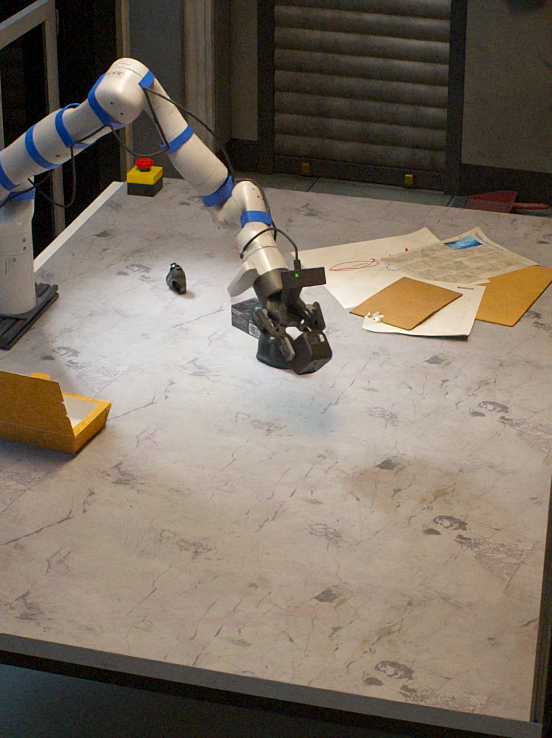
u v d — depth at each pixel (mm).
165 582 2843
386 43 6167
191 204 4281
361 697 2584
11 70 4883
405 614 2765
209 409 3360
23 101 4990
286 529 2985
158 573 2866
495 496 3080
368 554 2917
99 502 3060
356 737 3270
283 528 2988
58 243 4077
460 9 6014
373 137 6333
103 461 3185
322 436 3269
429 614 2764
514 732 2539
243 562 2896
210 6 6055
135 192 4329
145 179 4306
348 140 6379
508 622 2744
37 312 3711
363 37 6187
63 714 3326
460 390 3430
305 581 2847
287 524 2999
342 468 3166
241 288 3302
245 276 3267
